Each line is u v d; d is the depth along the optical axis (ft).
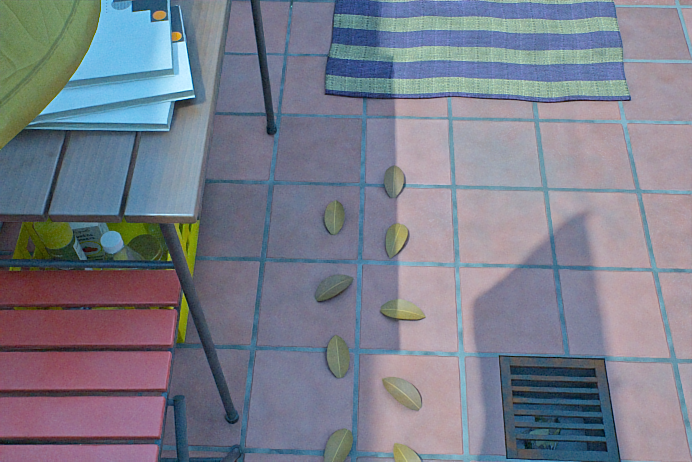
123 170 2.888
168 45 3.036
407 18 6.764
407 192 5.762
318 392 4.912
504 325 5.155
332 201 5.724
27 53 1.173
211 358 4.079
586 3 6.838
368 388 4.923
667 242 5.498
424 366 5.001
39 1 1.168
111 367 3.411
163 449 4.723
